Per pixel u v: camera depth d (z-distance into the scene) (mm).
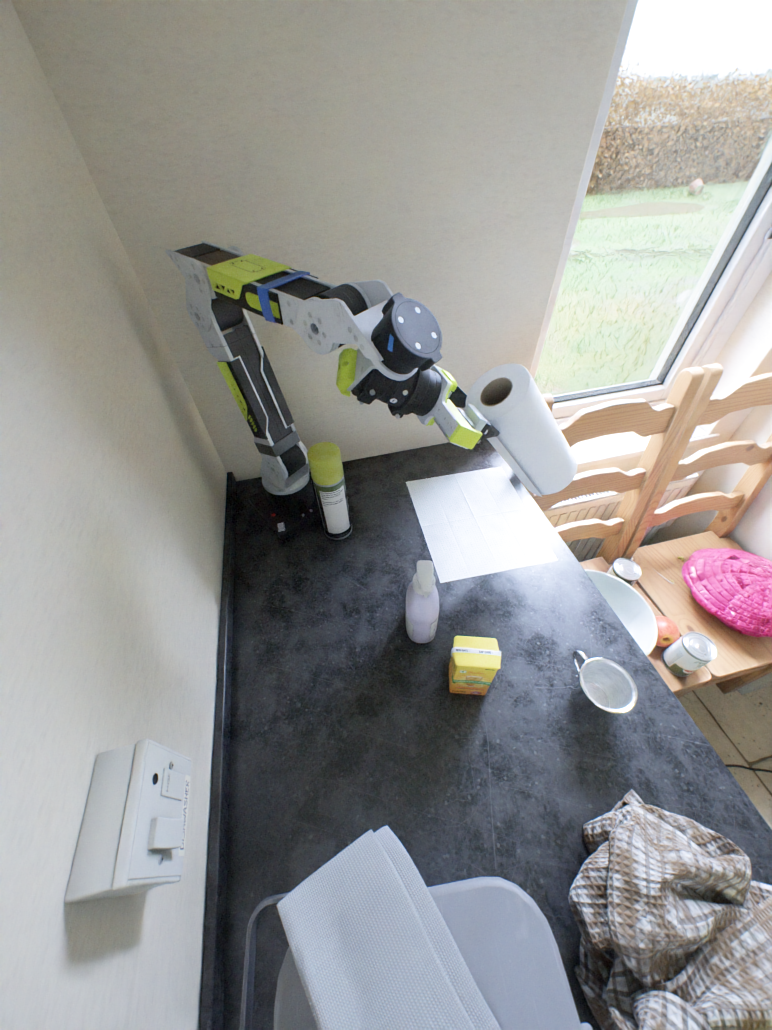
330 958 248
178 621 475
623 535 1145
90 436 370
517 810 465
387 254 631
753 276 963
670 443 953
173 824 295
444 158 561
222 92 465
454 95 516
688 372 849
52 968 223
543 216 647
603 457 1143
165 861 287
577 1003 366
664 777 482
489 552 725
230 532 742
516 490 834
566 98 546
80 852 253
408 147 542
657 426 919
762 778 1214
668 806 463
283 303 422
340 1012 231
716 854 408
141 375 516
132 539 407
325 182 548
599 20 498
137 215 524
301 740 523
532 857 436
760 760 1248
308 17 440
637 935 336
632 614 1038
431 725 530
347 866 283
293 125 499
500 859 436
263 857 443
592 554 1411
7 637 238
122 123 463
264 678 580
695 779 480
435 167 565
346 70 476
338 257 617
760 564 1053
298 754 512
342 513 711
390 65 482
